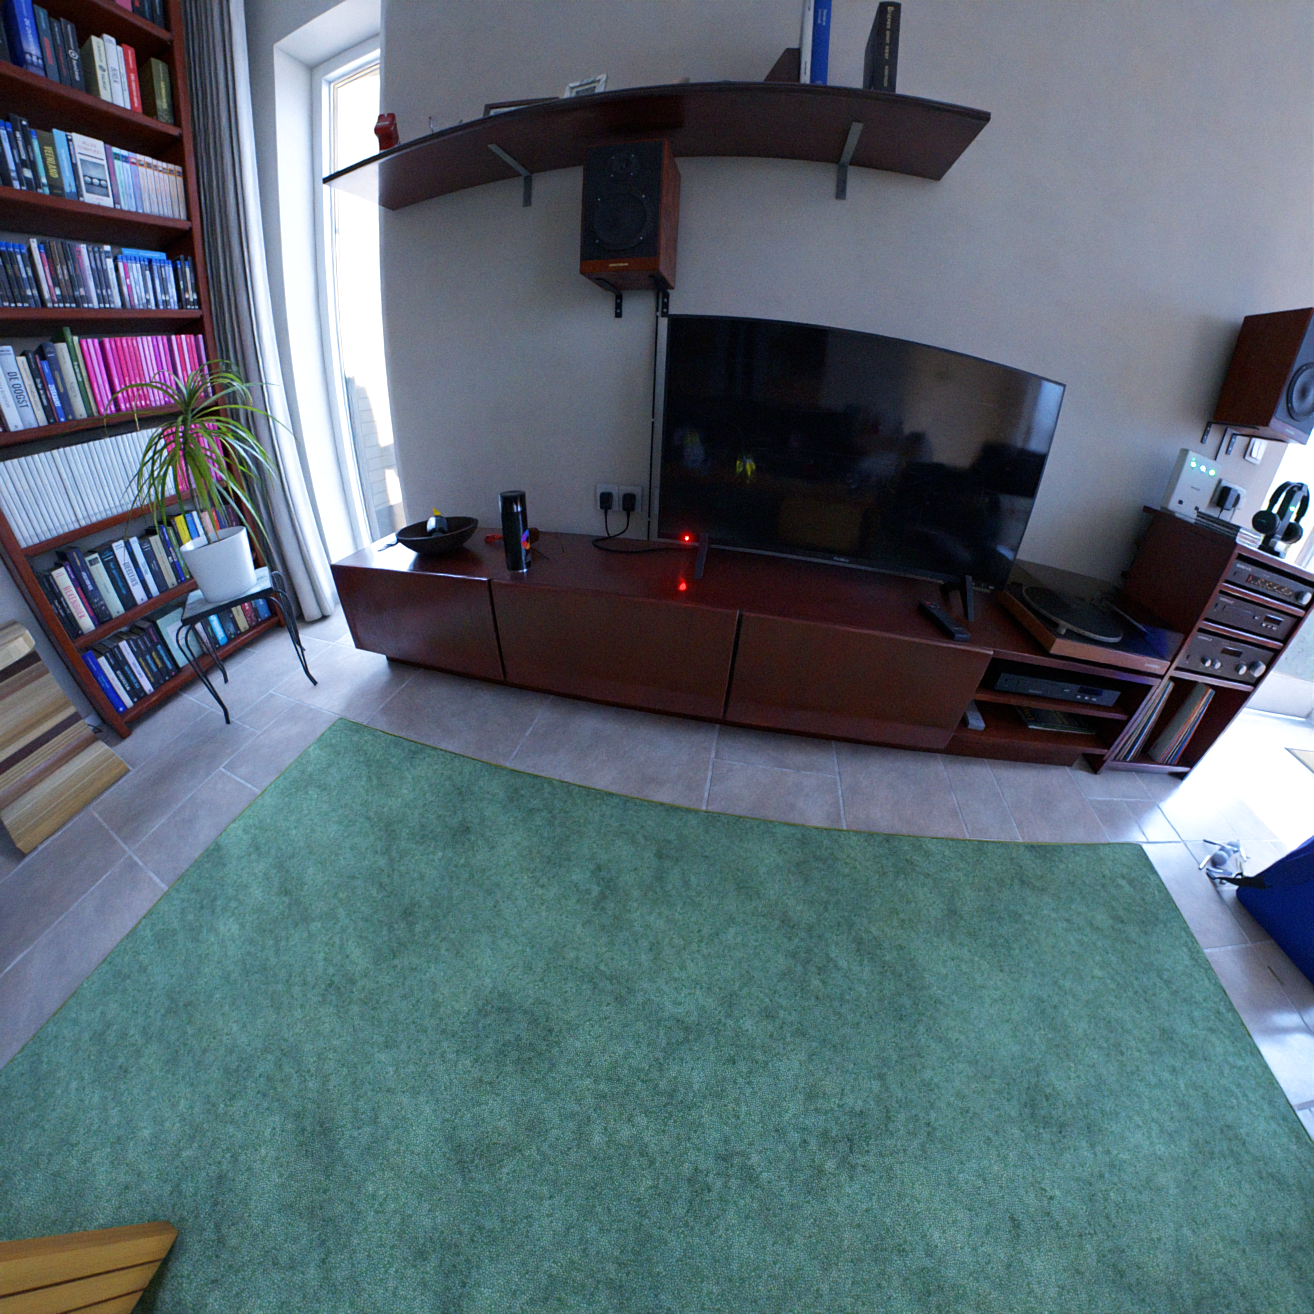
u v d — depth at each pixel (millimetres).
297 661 1318
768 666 960
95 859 535
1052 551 1047
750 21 498
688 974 615
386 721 1109
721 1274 241
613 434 1179
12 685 550
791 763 1072
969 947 614
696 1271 244
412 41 563
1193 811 803
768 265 860
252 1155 263
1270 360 467
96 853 547
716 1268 247
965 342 841
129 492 801
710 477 1014
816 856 821
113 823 623
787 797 976
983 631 907
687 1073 474
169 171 540
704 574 1082
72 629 699
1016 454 806
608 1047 504
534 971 602
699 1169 353
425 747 1028
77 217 415
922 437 851
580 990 578
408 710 1159
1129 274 597
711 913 717
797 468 959
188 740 914
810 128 562
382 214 880
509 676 1141
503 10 518
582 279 955
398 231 911
